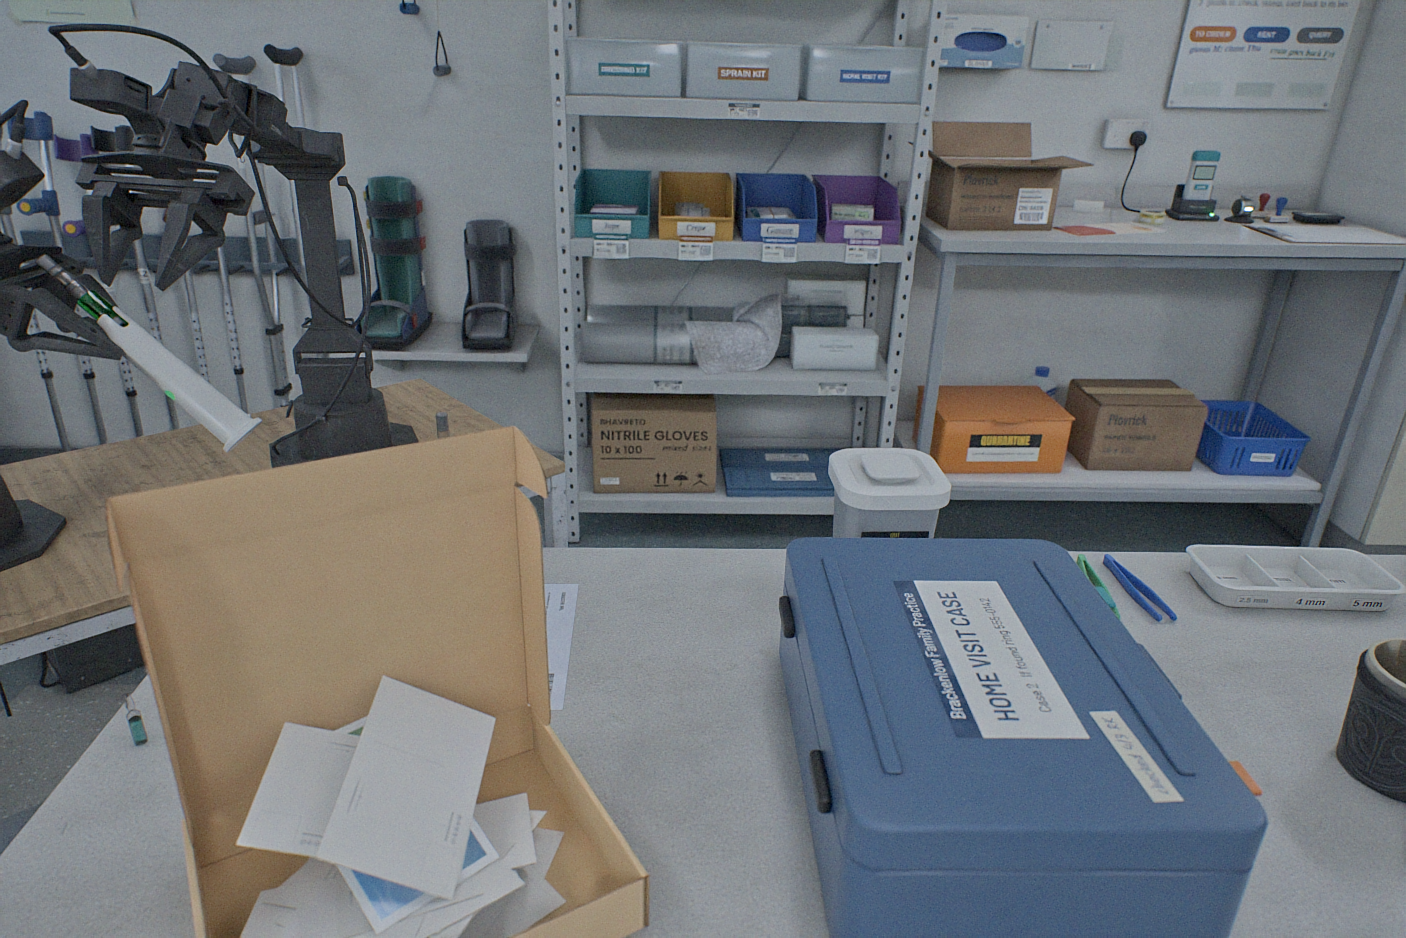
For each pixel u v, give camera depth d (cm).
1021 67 265.1
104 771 77.4
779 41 260.1
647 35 258.3
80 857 69.7
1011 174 238.1
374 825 62.9
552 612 99.2
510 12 254.9
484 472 68.8
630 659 92.4
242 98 97.1
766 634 96.8
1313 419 282.5
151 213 273.1
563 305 245.8
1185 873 59.8
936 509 97.1
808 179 256.7
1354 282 267.1
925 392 251.4
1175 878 59.8
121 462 138.3
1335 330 274.0
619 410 263.4
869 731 65.2
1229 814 59.5
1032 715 67.2
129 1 250.7
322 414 134.3
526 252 281.1
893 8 257.8
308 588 65.2
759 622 98.8
